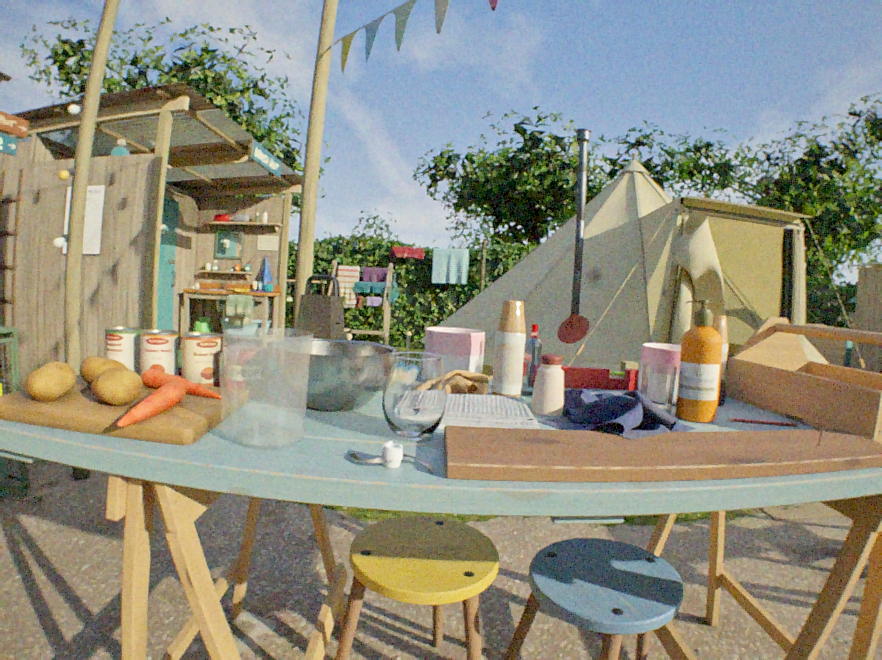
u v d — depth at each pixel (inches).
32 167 111.10
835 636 39.74
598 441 24.12
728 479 20.34
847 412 26.51
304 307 39.02
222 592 40.59
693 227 106.30
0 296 113.72
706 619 47.03
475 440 23.56
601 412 29.45
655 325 112.46
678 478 20.27
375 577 31.10
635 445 23.49
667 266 109.61
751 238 124.31
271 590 51.44
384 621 48.09
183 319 220.15
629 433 25.55
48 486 66.27
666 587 30.00
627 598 28.99
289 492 19.30
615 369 112.49
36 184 111.51
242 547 44.37
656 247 124.58
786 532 67.20
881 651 35.18
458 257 295.88
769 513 74.77
